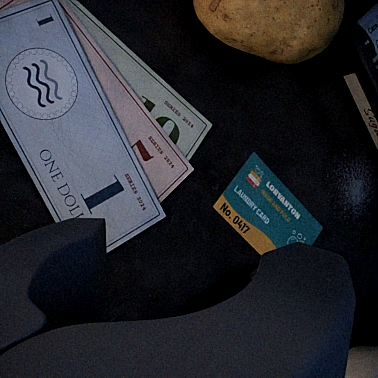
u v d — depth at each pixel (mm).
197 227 389
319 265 157
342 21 418
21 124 334
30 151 335
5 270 138
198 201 391
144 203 368
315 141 444
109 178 358
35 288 136
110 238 355
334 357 119
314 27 363
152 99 378
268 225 417
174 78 387
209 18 364
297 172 434
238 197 406
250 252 409
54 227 177
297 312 124
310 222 436
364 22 468
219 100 404
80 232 171
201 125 394
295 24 360
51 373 103
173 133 384
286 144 430
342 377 135
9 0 335
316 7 358
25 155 334
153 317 370
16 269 138
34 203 337
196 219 389
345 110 461
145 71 377
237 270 398
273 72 428
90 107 355
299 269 151
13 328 115
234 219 403
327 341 115
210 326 118
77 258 162
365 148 469
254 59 420
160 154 377
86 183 350
